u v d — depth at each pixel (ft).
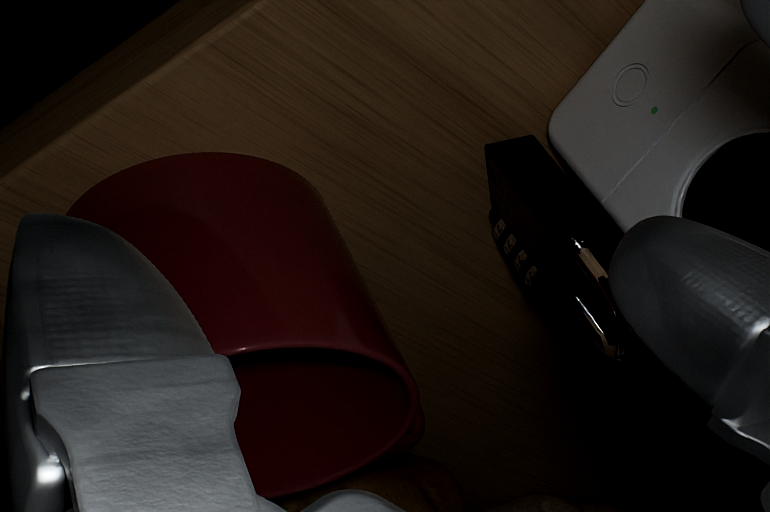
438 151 1.262
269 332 0.969
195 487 0.270
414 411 1.079
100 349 0.309
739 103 1.022
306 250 1.086
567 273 1.182
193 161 1.164
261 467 1.156
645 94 1.124
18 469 0.293
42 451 0.287
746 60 1.026
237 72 1.121
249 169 1.172
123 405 0.288
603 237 1.165
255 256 1.050
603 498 1.949
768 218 0.969
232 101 1.145
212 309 0.992
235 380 0.301
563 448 1.795
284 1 1.073
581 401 1.707
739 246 0.557
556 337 1.572
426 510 1.524
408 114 1.212
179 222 1.088
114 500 0.263
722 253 0.551
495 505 1.880
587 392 1.692
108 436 0.279
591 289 1.212
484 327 1.517
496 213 1.329
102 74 1.158
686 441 1.389
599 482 1.904
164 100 1.125
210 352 0.328
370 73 1.160
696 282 0.540
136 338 0.317
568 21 1.169
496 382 1.618
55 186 1.173
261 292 1.010
